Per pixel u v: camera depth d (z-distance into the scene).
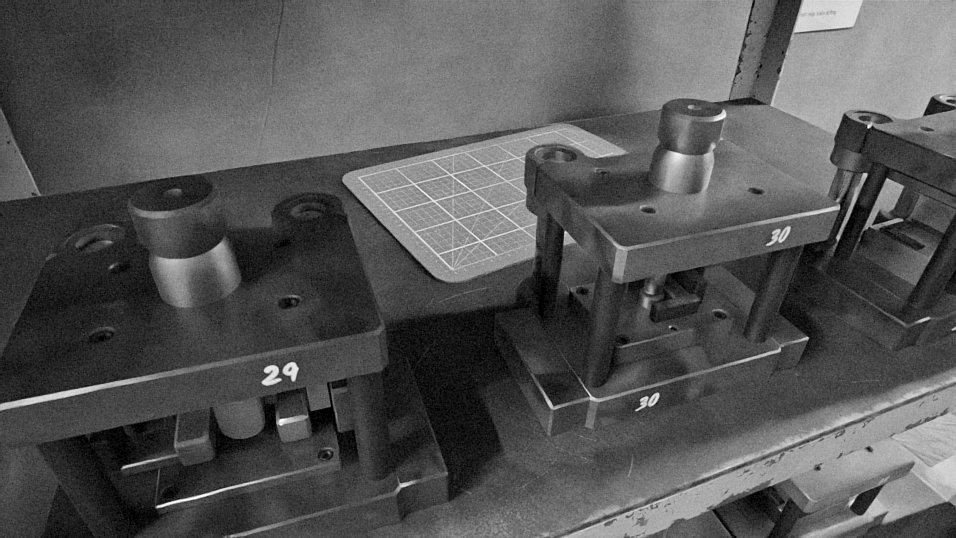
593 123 0.885
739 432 0.408
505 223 0.635
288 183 0.712
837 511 0.764
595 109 0.989
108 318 0.268
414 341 0.482
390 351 0.472
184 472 0.332
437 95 0.874
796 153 0.805
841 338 0.491
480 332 0.493
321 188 0.702
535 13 0.859
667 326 0.427
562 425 0.400
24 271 0.556
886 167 0.480
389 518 0.344
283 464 0.338
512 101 0.924
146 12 0.685
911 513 0.801
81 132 0.728
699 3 0.950
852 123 0.490
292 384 0.264
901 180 0.493
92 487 0.277
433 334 0.490
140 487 0.333
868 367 0.463
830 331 0.498
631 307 0.445
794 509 0.679
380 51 0.808
